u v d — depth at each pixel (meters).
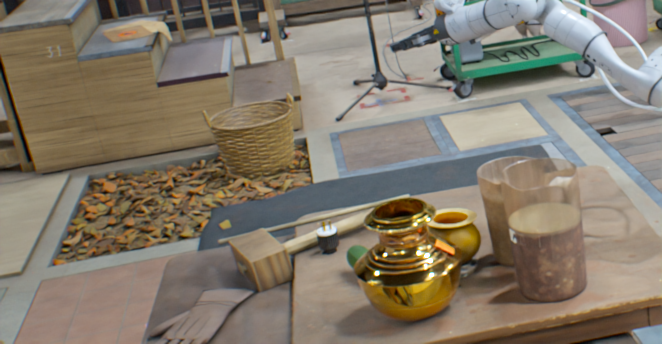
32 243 3.568
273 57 5.922
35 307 3.126
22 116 4.213
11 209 3.908
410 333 1.634
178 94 4.361
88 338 2.906
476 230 1.808
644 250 1.836
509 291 1.737
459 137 4.262
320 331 1.667
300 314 1.729
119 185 4.188
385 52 5.782
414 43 2.021
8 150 4.332
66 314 3.061
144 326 2.943
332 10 7.072
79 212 3.939
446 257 1.646
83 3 4.445
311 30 6.521
